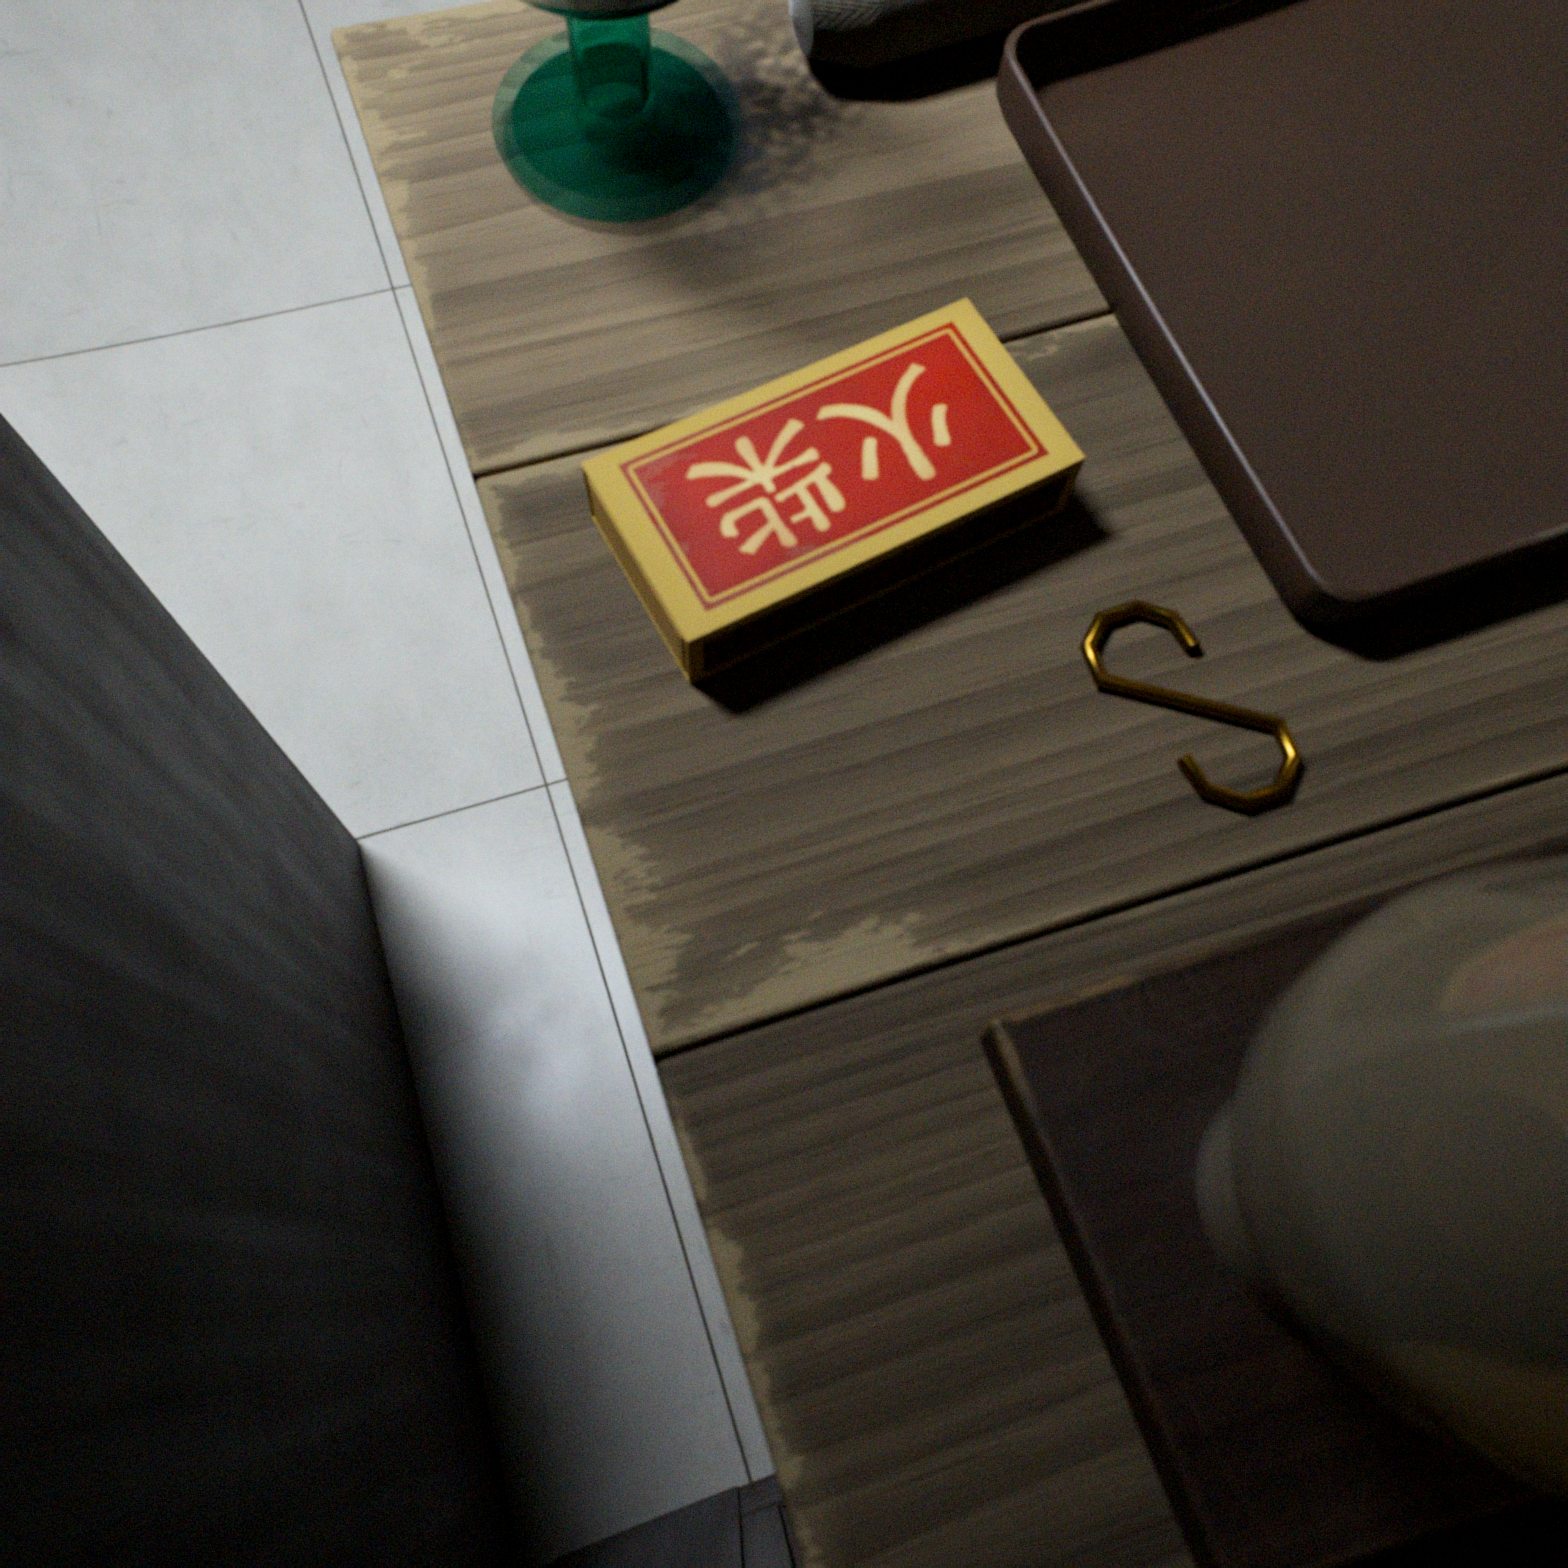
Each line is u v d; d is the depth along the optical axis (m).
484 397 0.342
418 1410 0.776
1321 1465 0.241
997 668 0.317
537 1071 1.070
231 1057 0.625
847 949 0.290
